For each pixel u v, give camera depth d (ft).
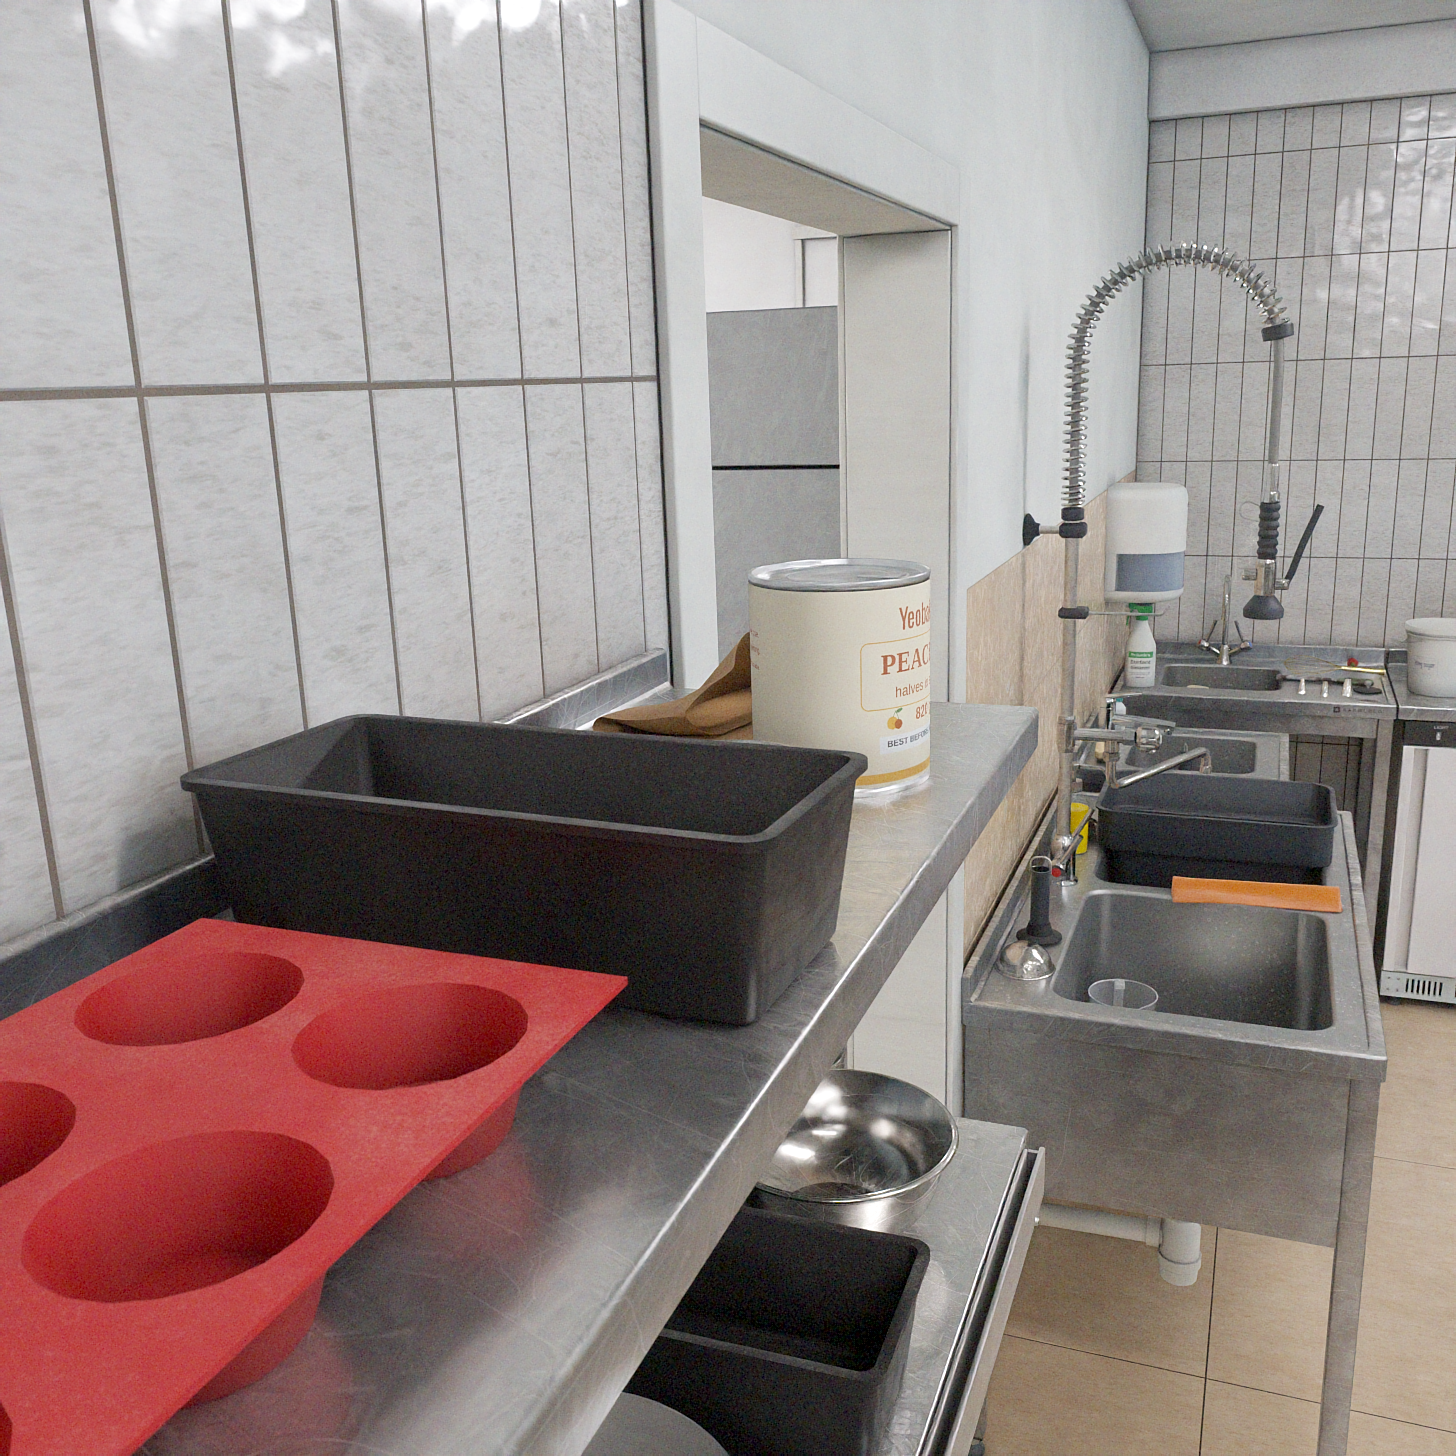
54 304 1.684
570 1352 1.067
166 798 1.907
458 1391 1.026
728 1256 2.618
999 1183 3.090
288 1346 1.055
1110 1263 9.522
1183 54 13.307
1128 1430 8.021
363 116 2.217
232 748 2.023
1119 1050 6.939
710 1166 1.319
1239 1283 9.270
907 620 2.398
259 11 1.983
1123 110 11.725
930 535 6.414
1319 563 14.182
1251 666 14.316
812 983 1.697
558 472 2.889
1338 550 14.087
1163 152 13.783
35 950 1.660
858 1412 2.193
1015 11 7.139
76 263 1.711
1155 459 14.518
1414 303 13.308
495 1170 1.314
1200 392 14.199
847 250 6.234
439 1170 1.294
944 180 5.733
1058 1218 8.374
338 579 2.229
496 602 2.689
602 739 1.938
